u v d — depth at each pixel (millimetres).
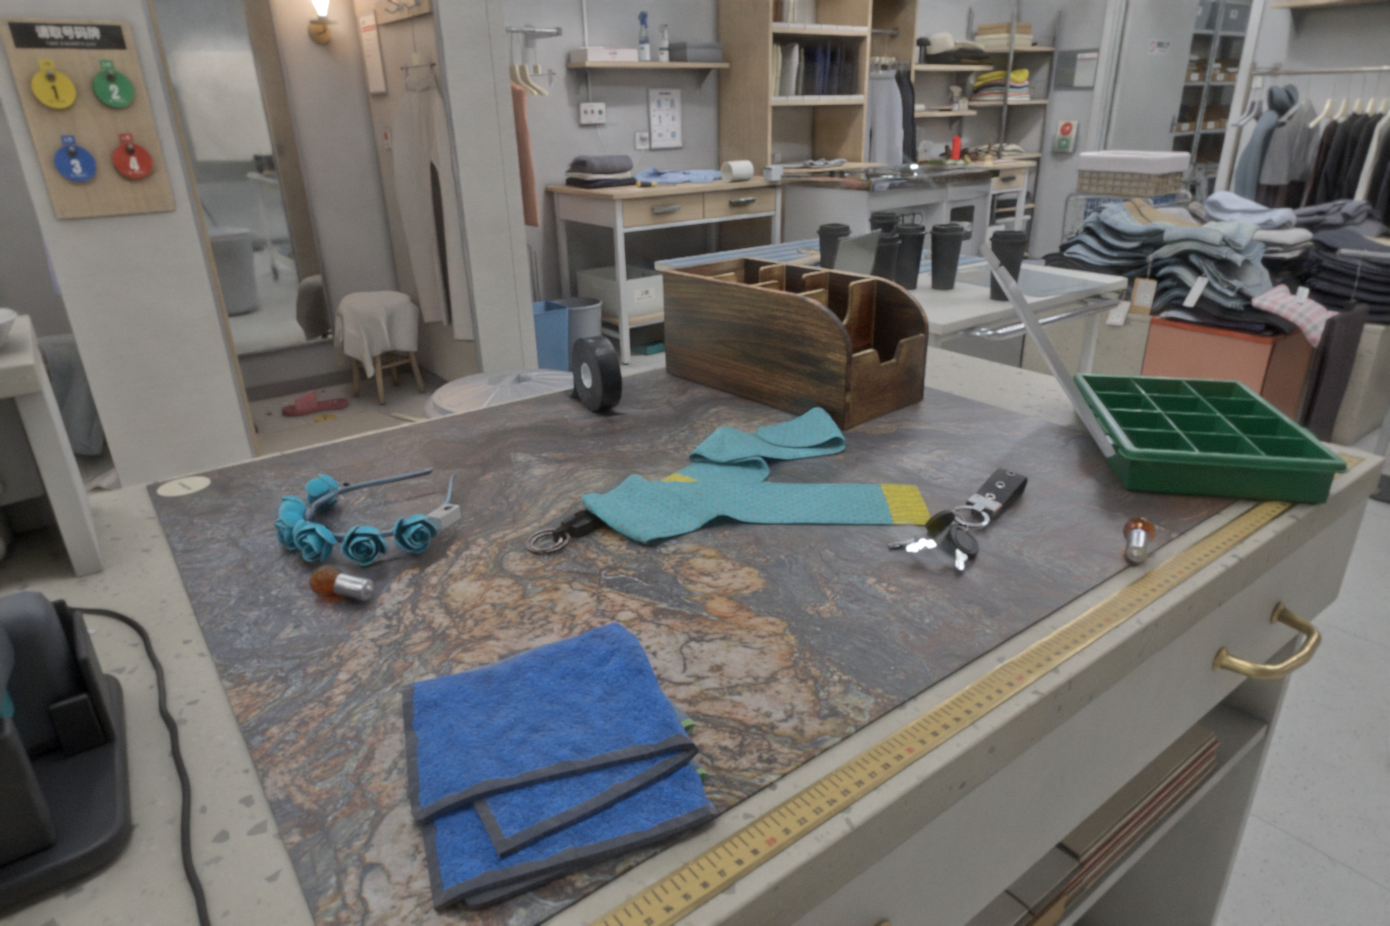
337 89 3791
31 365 586
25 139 2190
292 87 3685
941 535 659
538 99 4356
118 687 502
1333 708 1832
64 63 2182
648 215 4191
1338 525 793
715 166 5136
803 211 4220
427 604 602
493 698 463
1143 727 632
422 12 3137
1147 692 614
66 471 625
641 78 4669
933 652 537
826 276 1033
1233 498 733
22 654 423
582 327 4190
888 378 930
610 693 462
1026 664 526
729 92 4910
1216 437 774
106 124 2270
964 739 467
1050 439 868
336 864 395
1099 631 557
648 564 648
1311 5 4797
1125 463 756
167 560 674
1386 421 2703
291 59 3652
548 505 748
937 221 4308
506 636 563
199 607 604
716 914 369
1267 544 671
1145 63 6106
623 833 397
